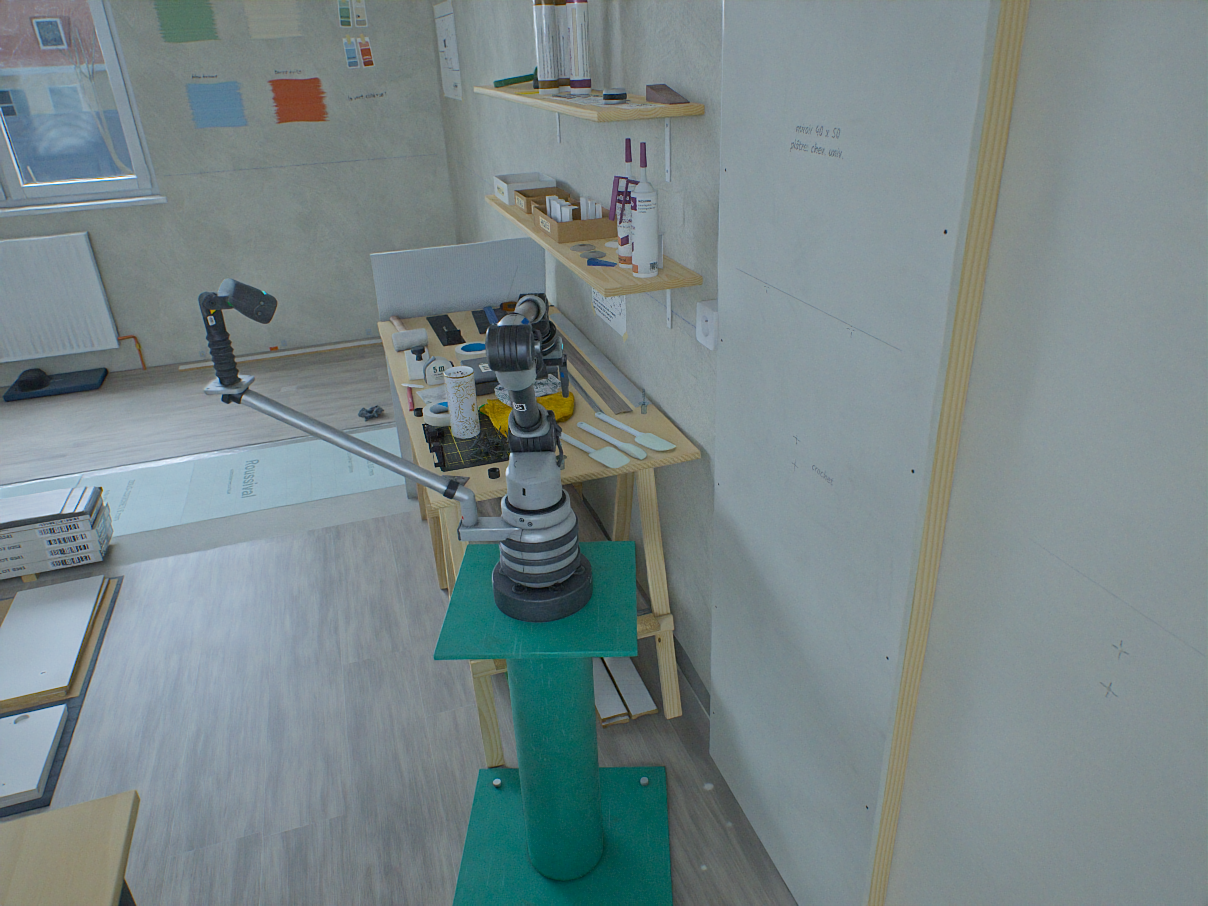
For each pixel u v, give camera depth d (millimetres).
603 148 2145
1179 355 749
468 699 2235
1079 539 894
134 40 4093
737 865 1759
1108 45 763
